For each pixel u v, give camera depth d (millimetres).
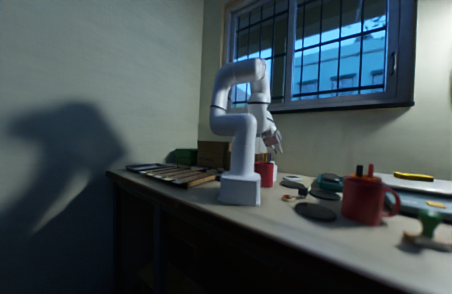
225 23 1256
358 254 250
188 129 1292
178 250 1082
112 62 812
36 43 589
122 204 892
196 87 1342
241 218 359
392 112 684
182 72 1206
